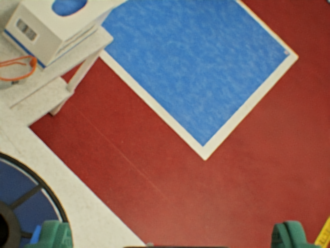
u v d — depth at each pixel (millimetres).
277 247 262
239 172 2502
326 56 3332
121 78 2456
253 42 3042
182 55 2714
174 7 2875
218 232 2274
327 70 3259
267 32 3155
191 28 2852
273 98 2883
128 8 2705
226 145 2549
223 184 2420
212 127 2559
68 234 276
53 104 2038
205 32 2889
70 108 2243
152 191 2225
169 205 2229
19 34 1711
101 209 891
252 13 3188
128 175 2210
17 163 777
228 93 2731
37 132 2112
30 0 1681
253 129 2690
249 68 2909
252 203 2443
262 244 2351
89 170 2136
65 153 2124
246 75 2867
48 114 2178
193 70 2696
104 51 2485
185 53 2732
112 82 2419
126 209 2125
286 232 271
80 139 2190
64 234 270
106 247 860
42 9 1686
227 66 2832
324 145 2887
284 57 3109
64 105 2237
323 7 3622
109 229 879
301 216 2545
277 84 2960
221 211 2338
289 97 2952
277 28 3233
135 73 2505
